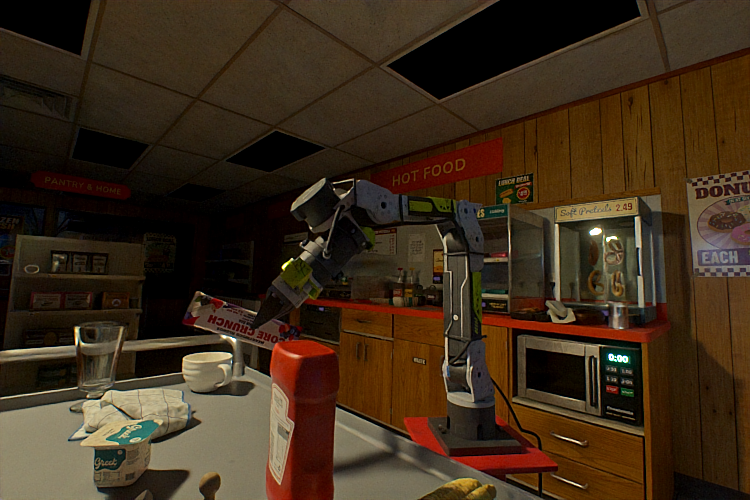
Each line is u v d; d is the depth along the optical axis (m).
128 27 1.753
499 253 2.055
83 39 1.836
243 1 1.574
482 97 2.345
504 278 2.520
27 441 0.451
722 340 1.739
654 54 1.843
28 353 0.597
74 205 5.755
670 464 1.748
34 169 4.247
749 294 1.685
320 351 0.308
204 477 0.202
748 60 1.755
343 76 2.147
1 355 0.571
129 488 0.362
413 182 3.311
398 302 2.424
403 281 3.307
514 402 1.779
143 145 3.355
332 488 0.288
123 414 0.486
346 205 0.488
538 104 2.411
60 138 3.242
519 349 1.772
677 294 1.883
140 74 2.170
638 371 1.441
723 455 1.695
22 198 5.313
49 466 0.395
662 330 1.651
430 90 2.263
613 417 1.467
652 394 1.431
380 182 3.639
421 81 2.164
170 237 6.815
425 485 0.386
